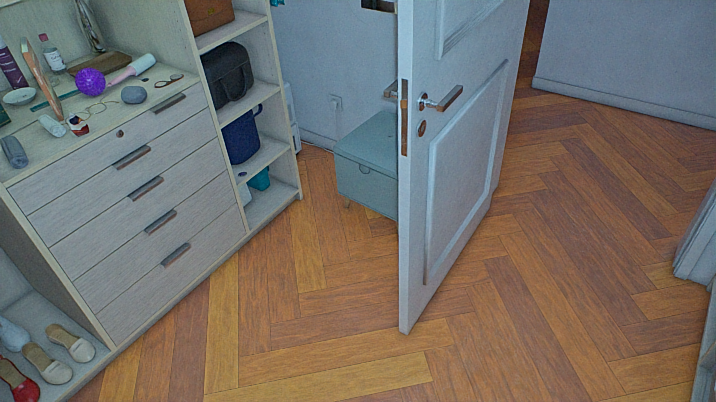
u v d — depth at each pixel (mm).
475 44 1543
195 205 2029
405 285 1785
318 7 2430
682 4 2679
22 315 2079
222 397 1840
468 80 1599
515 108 3255
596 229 2386
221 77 2008
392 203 2297
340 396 1818
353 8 2313
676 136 2923
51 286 1838
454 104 1560
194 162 1944
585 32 3046
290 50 2718
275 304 2152
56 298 1950
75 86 1813
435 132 1498
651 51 2898
